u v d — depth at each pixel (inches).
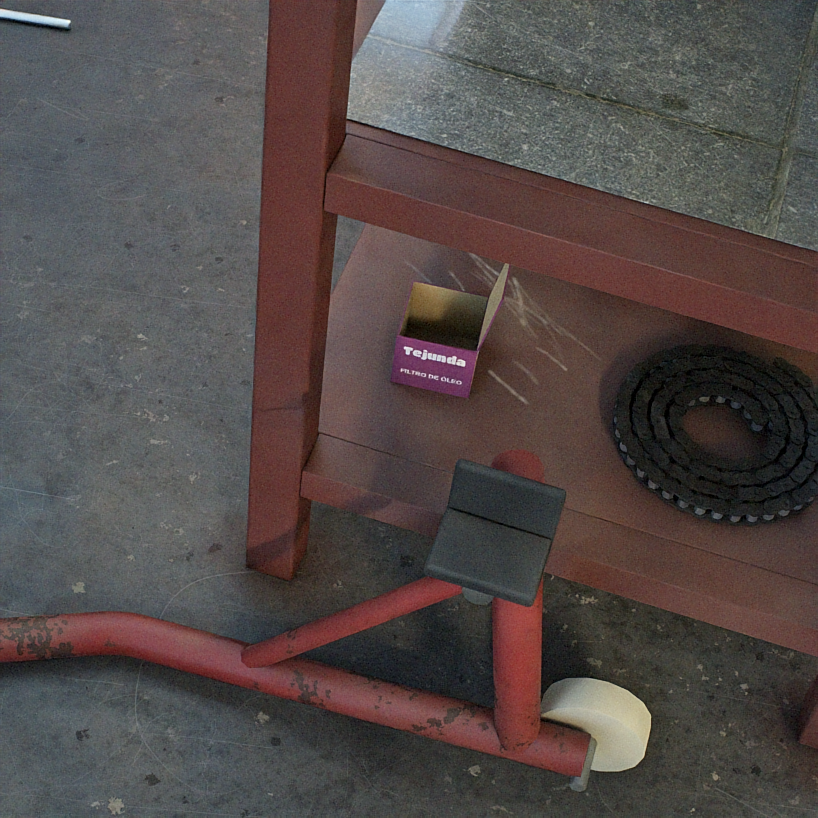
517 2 41.87
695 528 45.53
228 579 49.34
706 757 47.15
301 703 46.86
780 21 42.58
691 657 49.33
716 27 42.10
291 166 37.02
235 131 62.66
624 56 40.88
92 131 61.77
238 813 44.46
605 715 44.13
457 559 34.33
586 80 40.08
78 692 46.32
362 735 46.41
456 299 48.06
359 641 48.42
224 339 55.64
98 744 45.34
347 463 45.69
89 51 64.82
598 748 45.45
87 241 57.97
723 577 44.53
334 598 49.31
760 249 36.88
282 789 45.06
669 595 44.53
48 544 49.46
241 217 59.61
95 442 52.18
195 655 45.99
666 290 36.51
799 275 36.45
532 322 50.03
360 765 45.79
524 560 34.50
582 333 49.96
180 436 52.71
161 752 45.39
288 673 45.50
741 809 46.19
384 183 36.93
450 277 50.92
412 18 40.94
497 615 40.00
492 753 44.72
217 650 45.94
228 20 67.08
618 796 46.04
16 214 58.46
